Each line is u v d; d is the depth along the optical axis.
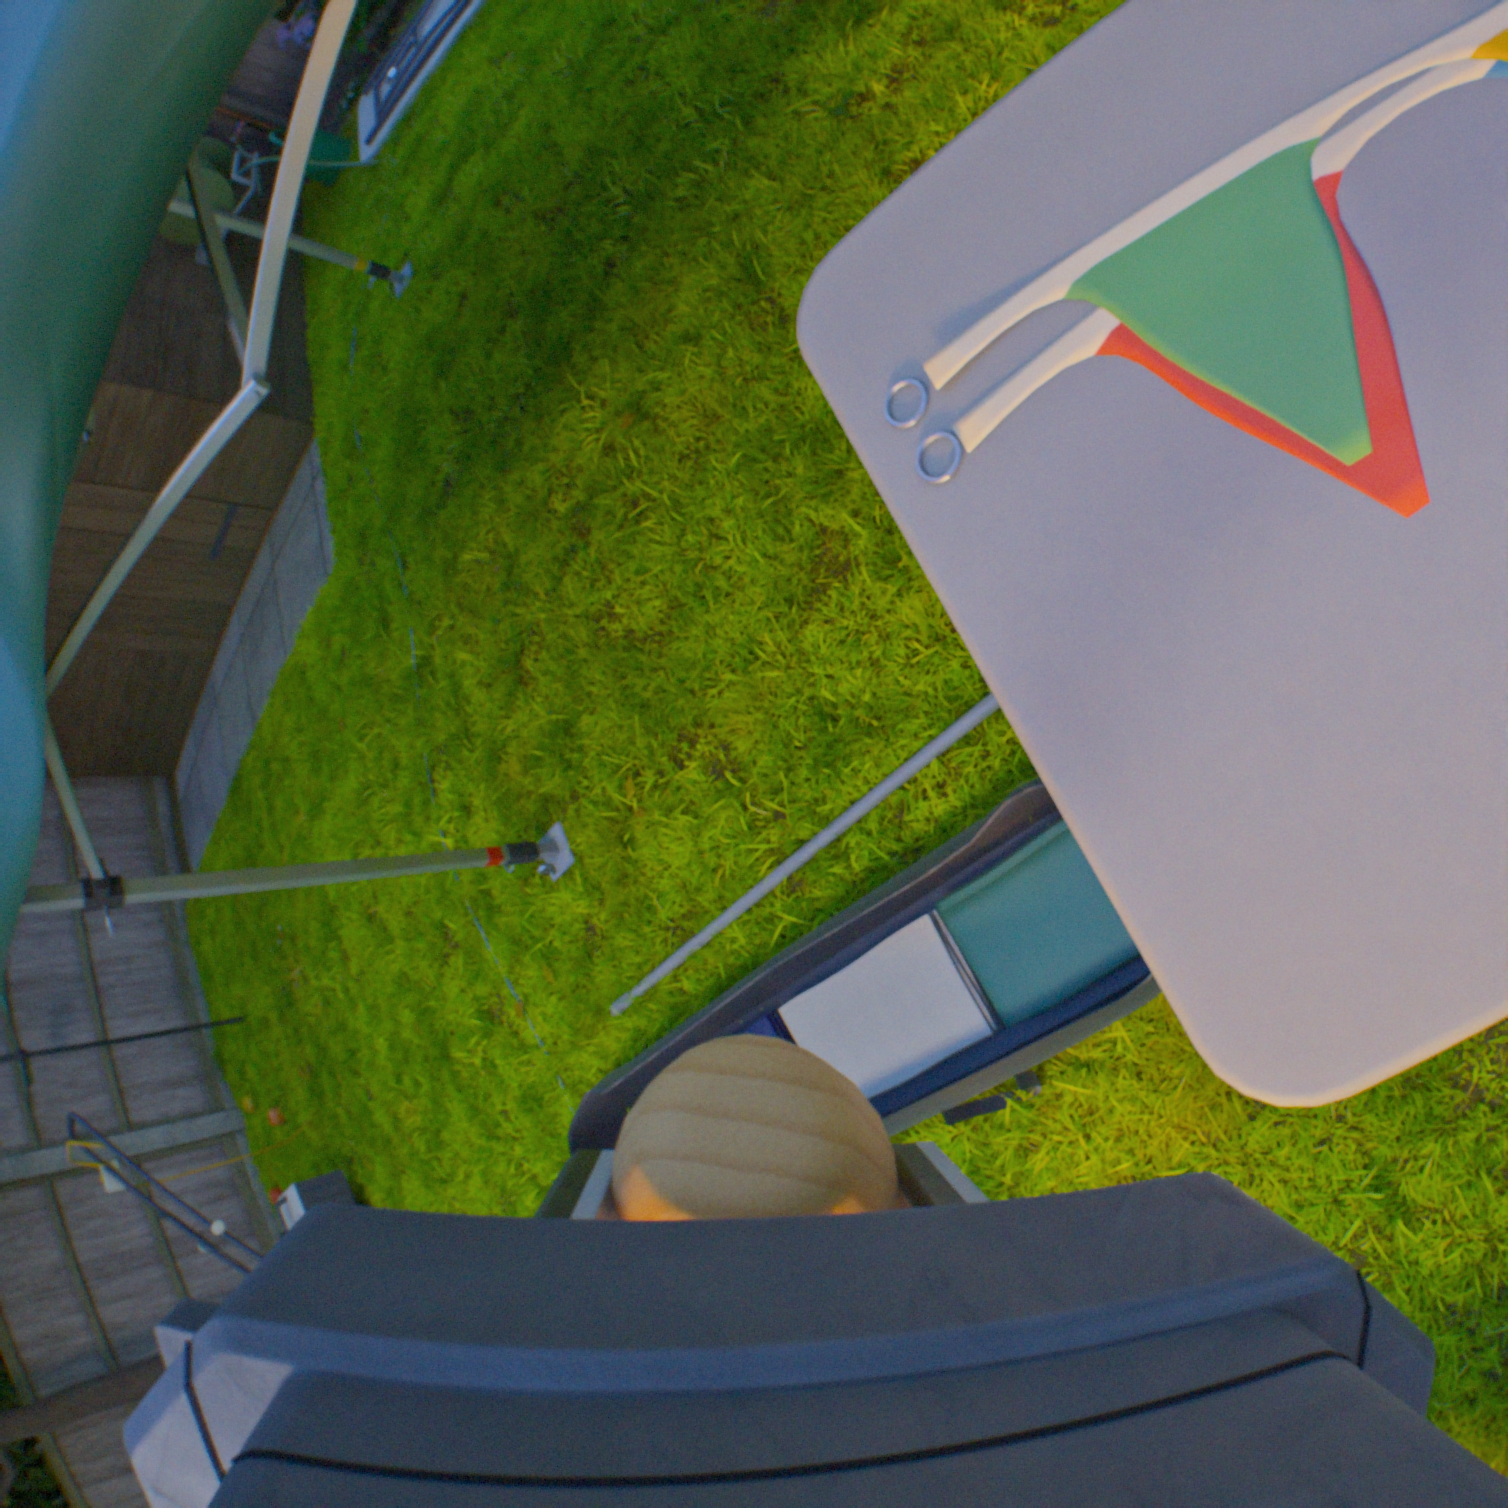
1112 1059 1.243
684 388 1.577
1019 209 0.486
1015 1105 1.272
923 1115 1.211
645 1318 0.055
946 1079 1.355
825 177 1.459
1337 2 0.401
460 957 1.927
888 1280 0.065
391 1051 2.130
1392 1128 1.065
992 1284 0.065
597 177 1.763
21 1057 1.865
